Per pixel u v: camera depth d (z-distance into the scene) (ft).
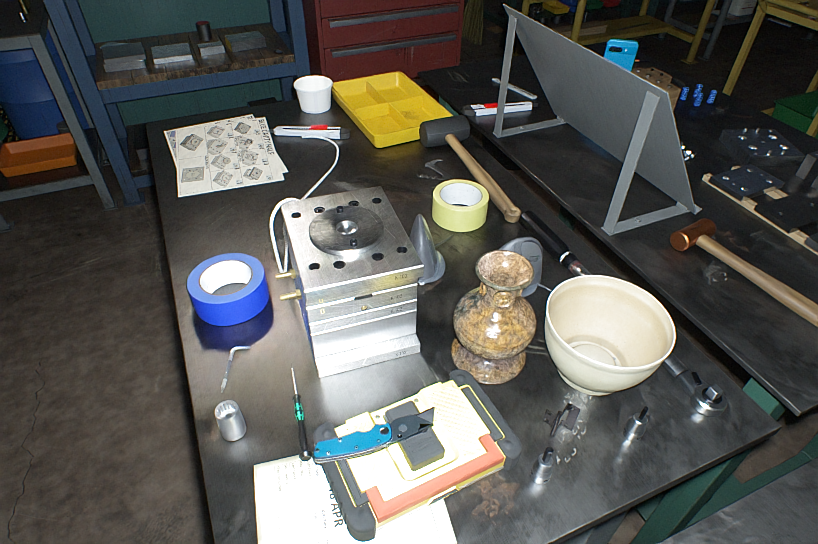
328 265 2.177
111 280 6.697
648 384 2.441
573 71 3.284
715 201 3.424
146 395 5.450
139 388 5.512
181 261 3.022
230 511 1.989
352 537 1.923
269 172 3.720
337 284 2.099
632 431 2.185
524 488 2.070
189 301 2.790
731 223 3.252
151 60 7.276
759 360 2.470
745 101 10.842
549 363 2.522
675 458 2.172
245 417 2.284
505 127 4.131
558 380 2.450
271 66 7.490
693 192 3.498
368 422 2.159
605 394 2.373
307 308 2.224
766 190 3.413
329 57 7.730
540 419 2.298
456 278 2.950
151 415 5.279
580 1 10.168
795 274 2.915
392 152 3.954
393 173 3.740
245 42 7.541
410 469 2.033
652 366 2.090
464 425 2.161
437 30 8.146
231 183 3.611
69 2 7.168
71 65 6.504
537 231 3.129
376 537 1.924
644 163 3.377
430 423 2.094
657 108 2.690
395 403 2.251
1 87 7.850
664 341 2.270
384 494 1.937
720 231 3.191
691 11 15.233
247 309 2.650
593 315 2.556
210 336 2.616
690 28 12.657
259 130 4.168
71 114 6.836
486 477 2.101
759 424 2.295
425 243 2.816
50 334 6.031
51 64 6.414
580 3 10.187
